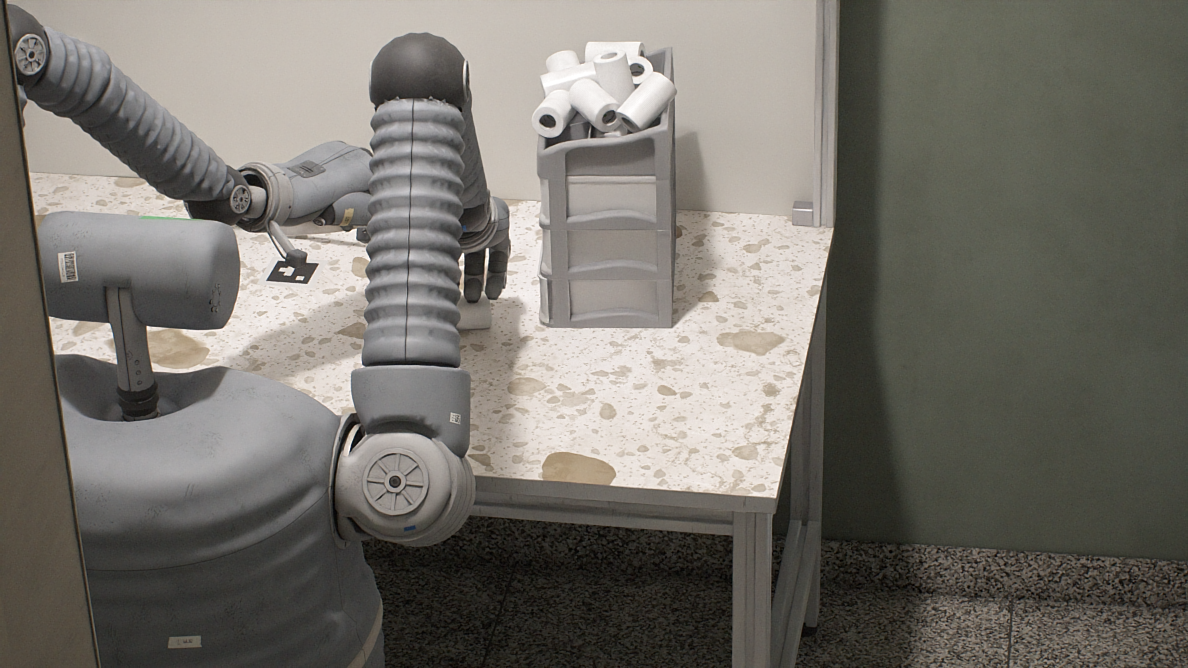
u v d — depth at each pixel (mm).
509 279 3834
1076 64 3884
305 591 2846
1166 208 3973
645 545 4411
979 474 4251
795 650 3929
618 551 4425
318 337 3707
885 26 3904
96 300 2833
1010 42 3884
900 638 4268
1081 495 4240
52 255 2832
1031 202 4004
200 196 3310
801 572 4050
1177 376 4108
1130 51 3860
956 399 4191
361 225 3512
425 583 4431
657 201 3610
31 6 4022
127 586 2758
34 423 1881
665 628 4309
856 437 4254
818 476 4126
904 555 4340
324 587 2871
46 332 1895
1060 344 4114
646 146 3584
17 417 1848
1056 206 4001
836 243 4091
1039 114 3932
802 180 3945
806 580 4032
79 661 2000
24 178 1834
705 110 3916
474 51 3933
